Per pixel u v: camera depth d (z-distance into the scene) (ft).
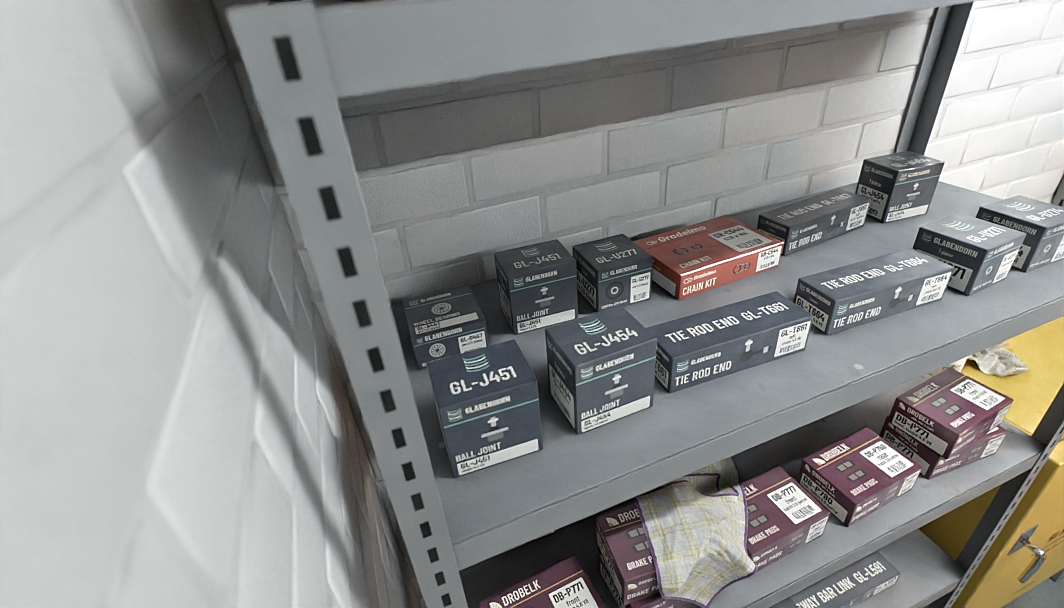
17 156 0.525
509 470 1.777
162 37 1.160
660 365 2.041
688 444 1.809
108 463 0.534
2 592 0.369
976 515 4.053
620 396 1.873
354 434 2.820
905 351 2.122
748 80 2.964
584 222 2.997
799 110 3.202
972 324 2.232
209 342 0.935
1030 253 2.487
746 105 3.039
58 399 0.485
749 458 3.450
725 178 3.236
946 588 4.005
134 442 0.593
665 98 2.830
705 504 2.713
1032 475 3.424
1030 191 4.593
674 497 2.742
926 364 2.151
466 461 1.744
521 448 1.800
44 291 0.507
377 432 1.246
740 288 2.619
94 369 0.556
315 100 0.872
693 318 2.135
